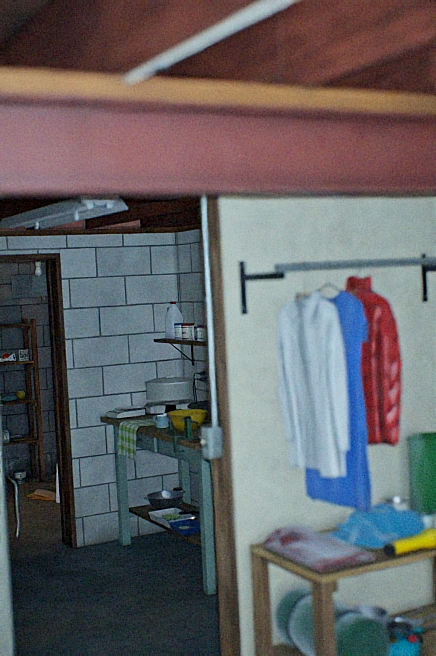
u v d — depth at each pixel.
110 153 1.851
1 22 2.227
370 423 3.095
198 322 6.581
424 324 3.621
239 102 1.907
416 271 3.597
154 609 5.195
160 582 5.657
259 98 1.928
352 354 3.004
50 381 9.081
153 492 6.545
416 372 3.608
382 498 3.546
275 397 3.315
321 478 3.187
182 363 6.841
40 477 8.745
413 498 3.488
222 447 3.256
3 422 8.874
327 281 3.406
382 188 2.085
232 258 3.221
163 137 1.903
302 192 2.052
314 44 1.919
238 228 3.229
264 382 3.292
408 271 3.579
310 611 3.150
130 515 6.519
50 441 9.095
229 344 3.223
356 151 2.127
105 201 4.149
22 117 1.767
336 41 1.854
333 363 2.899
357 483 3.061
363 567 2.961
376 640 3.011
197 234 6.501
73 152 1.815
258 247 3.268
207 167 1.951
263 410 3.293
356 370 3.005
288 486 3.348
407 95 2.107
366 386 3.103
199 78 2.360
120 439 6.162
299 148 2.056
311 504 3.396
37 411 8.694
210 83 1.875
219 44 2.260
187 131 1.928
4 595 4.105
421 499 3.443
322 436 3.003
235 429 3.242
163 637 4.779
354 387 3.020
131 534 6.685
